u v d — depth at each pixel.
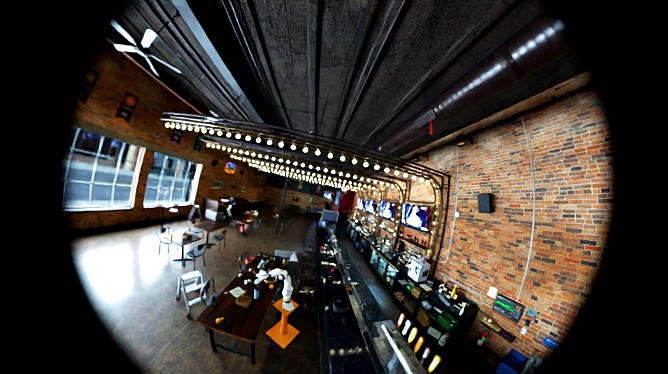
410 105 2.830
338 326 1.296
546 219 0.843
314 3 1.057
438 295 2.005
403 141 2.603
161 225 2.737
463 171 2.776
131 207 1.895
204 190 5.731
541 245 0.822
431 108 1.644
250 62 2.103
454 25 0.909
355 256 6.219
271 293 1.790
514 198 1.454
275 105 3.905
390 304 2.869
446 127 3.128
